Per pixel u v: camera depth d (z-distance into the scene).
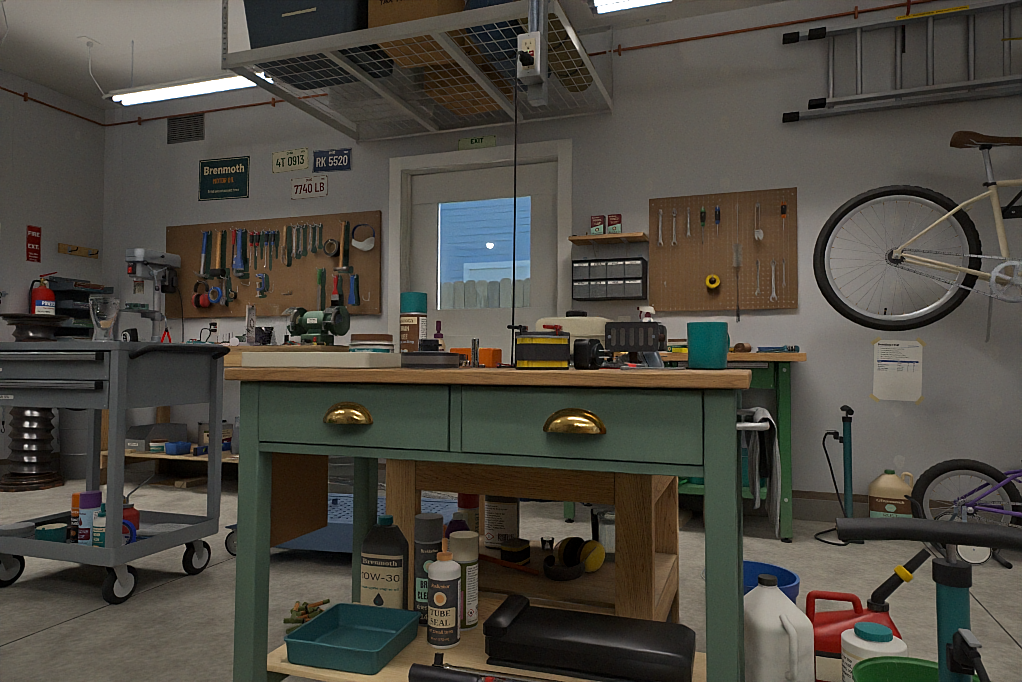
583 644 1.267
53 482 4.350
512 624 1.347
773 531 3.279
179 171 5.035
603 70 3.974
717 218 3.661
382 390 1.201
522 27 3.088
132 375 2.300
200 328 4.922
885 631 1.531
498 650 1.306
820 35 3.483
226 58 3.311
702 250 3.726
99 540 2.279
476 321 4.298
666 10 3.743
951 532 0.867
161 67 4.521
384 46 3.208
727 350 1.418
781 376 3.104
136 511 2.624
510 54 3.302
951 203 3.019
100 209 5.252
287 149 4.716
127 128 5.219
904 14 3.460
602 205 3.949
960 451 3.314
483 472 1.722
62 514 2.725
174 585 2.465
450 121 4.184
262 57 3.241
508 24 2.983
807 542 3.087
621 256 3.901
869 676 1.253
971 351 3.312
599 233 3.828
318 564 2.711
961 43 3.372
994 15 3.331
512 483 1.695
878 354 3.444
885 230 3.140
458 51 3.186
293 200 4.685
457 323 4.342
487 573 1.863
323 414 1.240
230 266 4.818
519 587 1.749
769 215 3.616
